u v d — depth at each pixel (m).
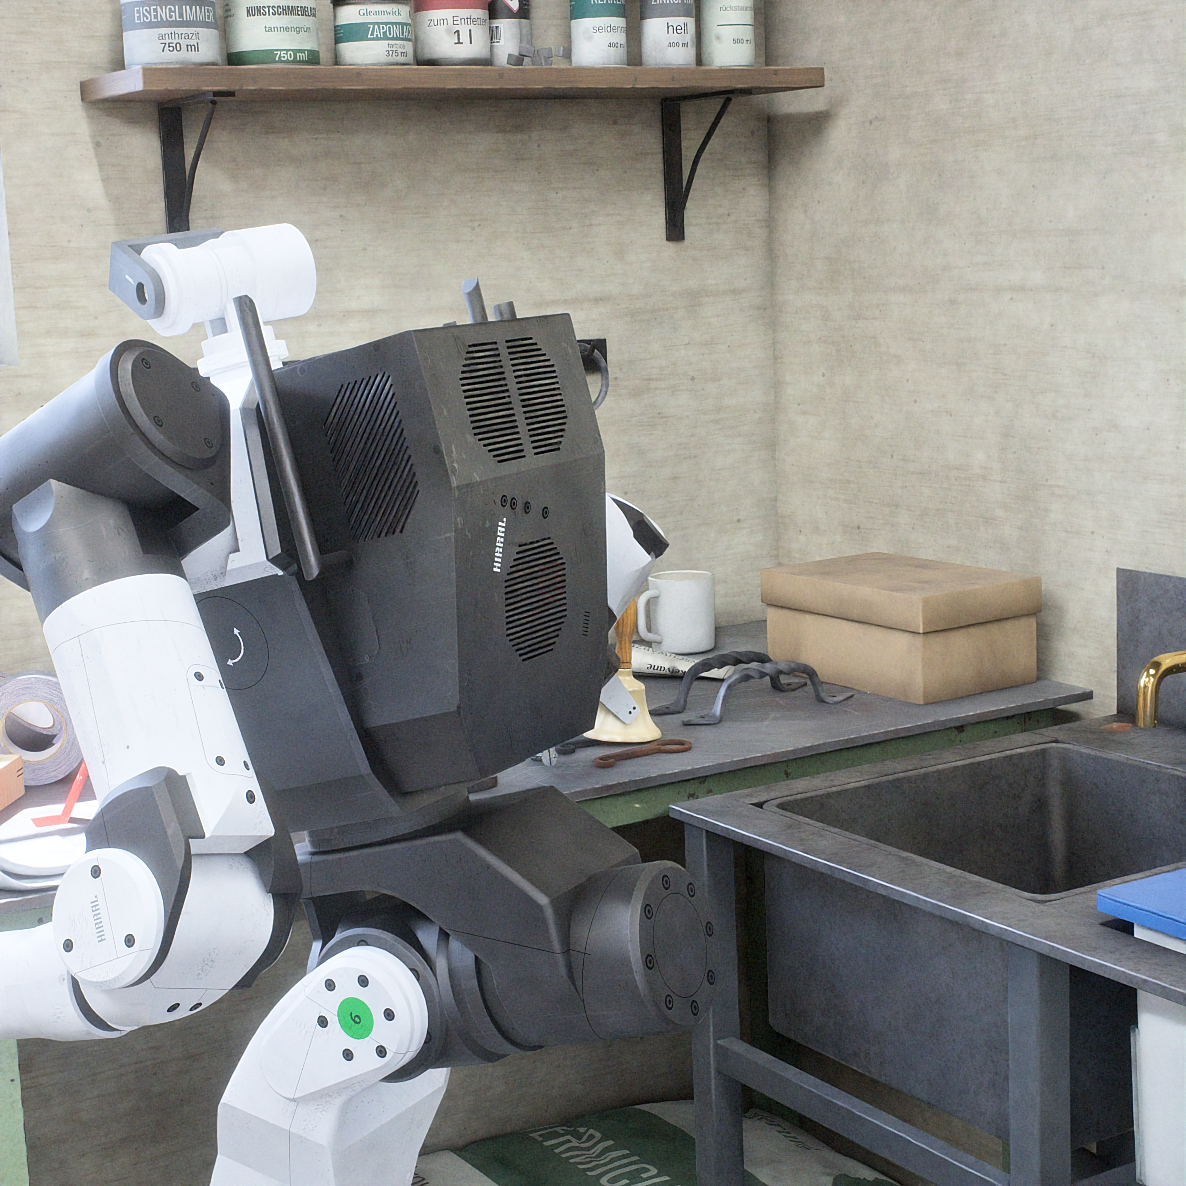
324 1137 1.526
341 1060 1.496
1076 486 2.447
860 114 2.685
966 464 2.598
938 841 2.204
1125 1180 1.739
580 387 1.522
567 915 1.440
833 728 2.291
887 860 1.886
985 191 2.513
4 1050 1.856
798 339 2.847
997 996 1.815
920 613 2.359
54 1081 2.496
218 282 1.518
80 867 1.237
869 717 2.334
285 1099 1.538
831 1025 2.020
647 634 2.695
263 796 1.301
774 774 2.249
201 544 1.343
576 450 1.501
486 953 1.453
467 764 1.416
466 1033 1.487
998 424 2.543
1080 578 2.459
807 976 2.043
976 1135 2.735
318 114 2.522
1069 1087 1.724
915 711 2.353
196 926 1.240
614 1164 2.537
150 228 2.434
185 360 2.474
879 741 2.276
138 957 1.212
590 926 1.431
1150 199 2.302
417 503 1.380
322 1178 1.556
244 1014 2.610
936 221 2.591
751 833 1.986
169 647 1.278
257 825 1.271
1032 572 2.524
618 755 2.189
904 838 2.180
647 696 2.483
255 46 2.344
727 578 2.902
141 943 1.210
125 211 2.417
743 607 2.921
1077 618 2.471
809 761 2.270
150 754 1.250
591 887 1.454
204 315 1.524
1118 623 2.376
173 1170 2.586
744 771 2.228
